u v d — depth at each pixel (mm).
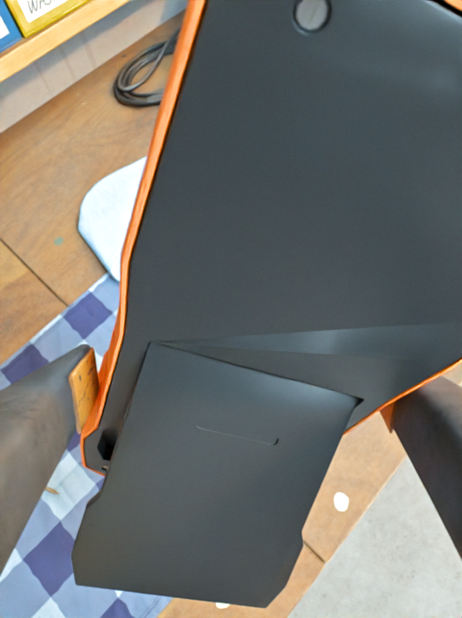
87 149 569
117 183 536
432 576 1083
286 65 60
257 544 130
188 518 124
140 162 549
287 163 70
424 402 112
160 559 125
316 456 126
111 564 123
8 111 588
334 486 370
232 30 57
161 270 89
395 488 1178
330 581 1094
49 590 348
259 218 79
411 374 112
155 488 119
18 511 94
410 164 70
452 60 58
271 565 133
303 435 124
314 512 362
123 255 87
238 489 124
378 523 1144
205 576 129
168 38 664
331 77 61
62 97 620
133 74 623
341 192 74
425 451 108
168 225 81
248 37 57
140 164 548
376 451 380
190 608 338
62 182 547
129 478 117
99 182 539
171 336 105
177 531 124
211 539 127
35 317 463
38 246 505
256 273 89
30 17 400
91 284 477
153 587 127
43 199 536
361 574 1096
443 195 73
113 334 122
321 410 123
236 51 59
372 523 1145
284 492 127
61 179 549
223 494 124
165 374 112
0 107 577
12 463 92
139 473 117
